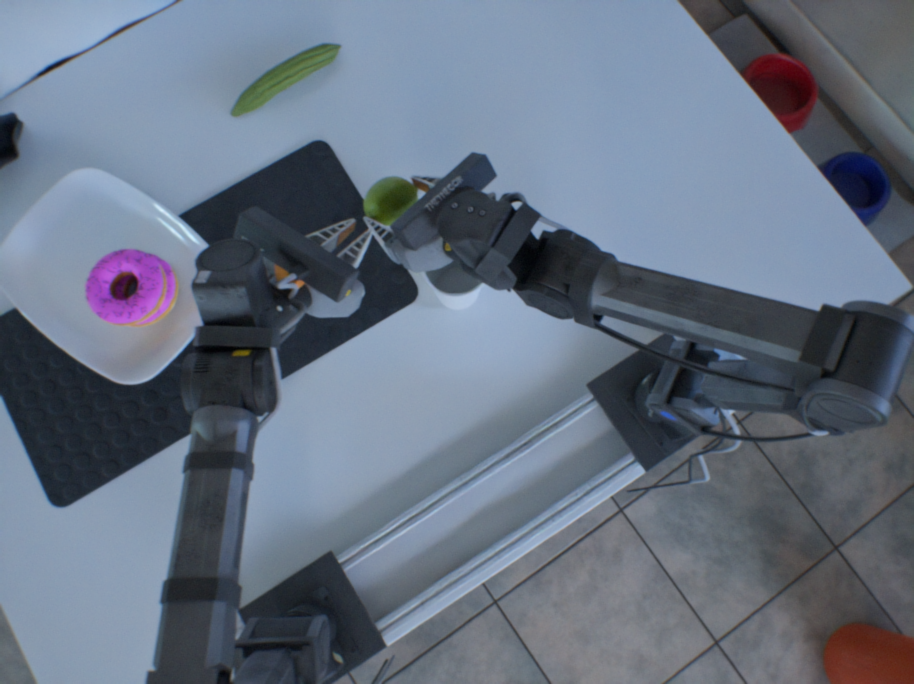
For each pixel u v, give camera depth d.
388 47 1.130
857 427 0.591
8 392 1.003
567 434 0.987
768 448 1.675
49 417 0.995
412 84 1.114
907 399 1.699
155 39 1.137
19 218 1.068
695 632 1.583
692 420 0.813
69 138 1.098
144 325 0.996
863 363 0.547
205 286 0.621
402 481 0.975
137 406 0.997
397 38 1.133
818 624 1.584
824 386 0.556
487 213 0.687
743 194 1.067
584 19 1.139
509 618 1.593
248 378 0.618
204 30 1.140
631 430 0.962
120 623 0.934
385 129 1.096
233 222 1.060
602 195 1.069
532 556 1.624
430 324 1.025
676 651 1.574
